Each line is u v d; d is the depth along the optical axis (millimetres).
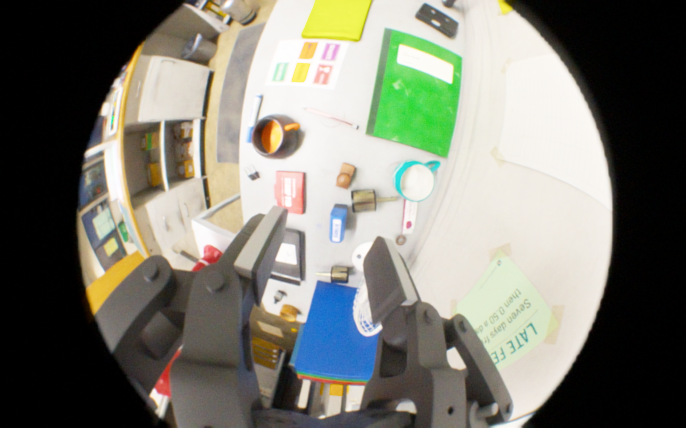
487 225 193
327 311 437
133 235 446
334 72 257
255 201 421
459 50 173
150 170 526
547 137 61
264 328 2588
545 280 67
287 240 472
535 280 82
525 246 111
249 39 557
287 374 4395
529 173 107
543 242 82
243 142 342
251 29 495
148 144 423
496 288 144
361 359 313
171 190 750
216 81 731
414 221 396
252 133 276
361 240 454
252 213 441
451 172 318
